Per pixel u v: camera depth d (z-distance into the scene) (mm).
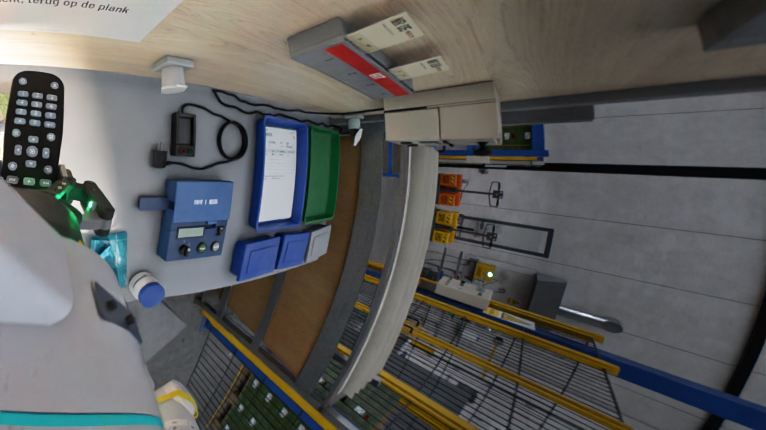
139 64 477
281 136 580
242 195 585
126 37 365
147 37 354
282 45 267
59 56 479
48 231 81
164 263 582
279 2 182
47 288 57
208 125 582
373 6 104
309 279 692
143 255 581
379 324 304
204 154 582
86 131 576
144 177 579
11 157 270
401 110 220
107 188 578
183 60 407
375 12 109
